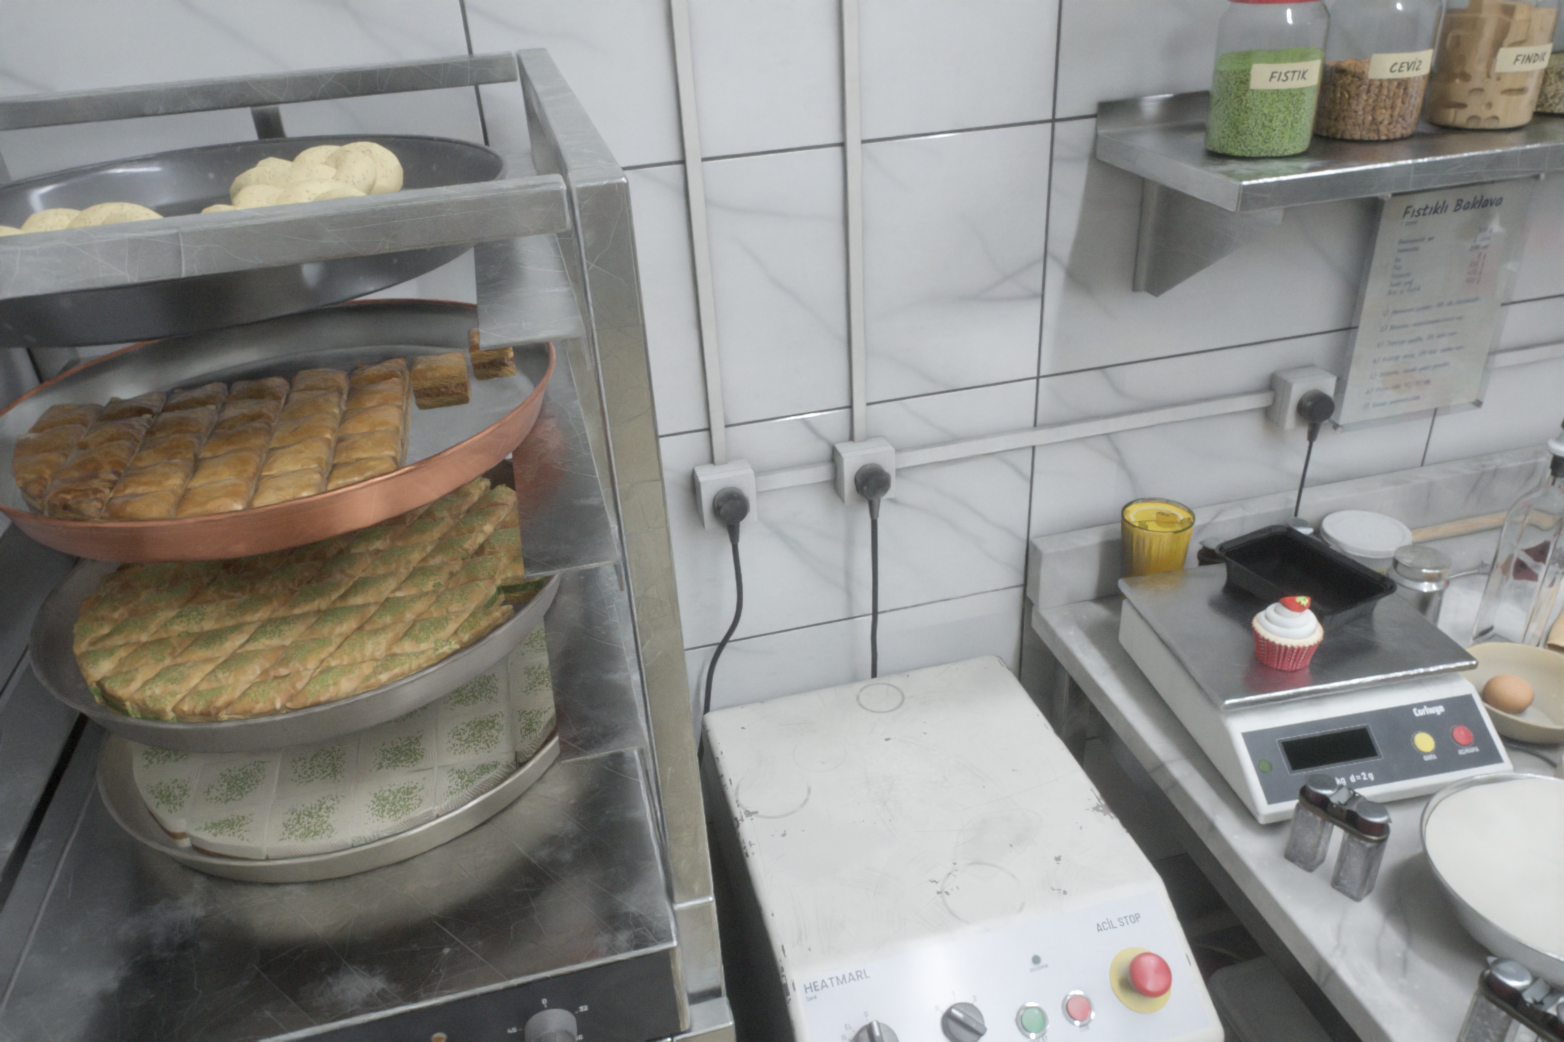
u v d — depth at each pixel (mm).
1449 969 985
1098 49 1202
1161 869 1878
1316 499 1526
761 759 1316
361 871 817
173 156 902
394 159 830
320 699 744
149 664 787
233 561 907
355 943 765
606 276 562
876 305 1278
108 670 788
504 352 902
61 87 992
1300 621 1169
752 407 1300
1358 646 1218
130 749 933
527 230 544
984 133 1215
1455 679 1199
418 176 903
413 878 813
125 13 979
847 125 1166
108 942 778
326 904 796
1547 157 1081
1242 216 1143
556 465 773
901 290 1277
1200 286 1370
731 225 1195
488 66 1000
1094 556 1472
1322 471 1555
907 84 1170
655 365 1247
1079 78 1212
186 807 847
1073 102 1223
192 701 743
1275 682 1173
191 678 768
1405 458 1581
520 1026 749
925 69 1168
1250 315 1407
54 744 763
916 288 1280
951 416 1370
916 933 1088
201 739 729
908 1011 1048
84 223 697
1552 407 1604
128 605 855
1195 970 1087
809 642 1478
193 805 848
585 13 1066
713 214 1185
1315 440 1447
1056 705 1552
